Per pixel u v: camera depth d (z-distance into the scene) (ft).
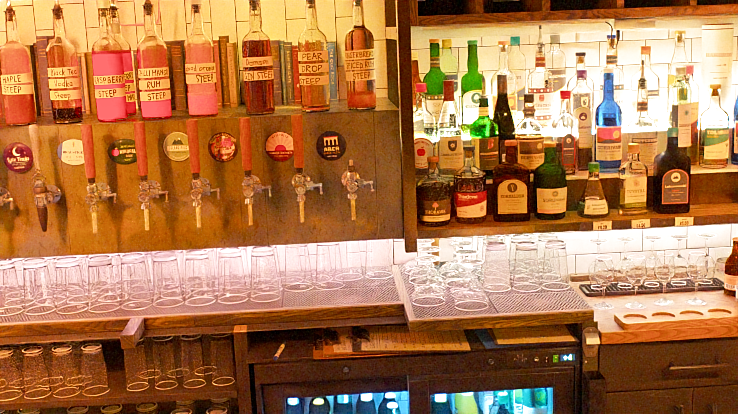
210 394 8.495
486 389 8.400
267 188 8.004
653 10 8.097
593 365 8.370
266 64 8.141
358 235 8.399
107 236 8.281
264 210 8.311
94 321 8.527
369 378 8.440
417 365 8.317
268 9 9.482
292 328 8.471
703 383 8.460
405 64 8.065
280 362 8.298
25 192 8.169
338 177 8.289
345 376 8.301
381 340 8.503
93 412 10.162
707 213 8.577
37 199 7.816
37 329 8.511
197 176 7.870
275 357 8.236
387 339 8.532
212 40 9.010
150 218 8.271
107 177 8.182
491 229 8.395
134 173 8.187
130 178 8.194
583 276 9.861
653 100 9.470
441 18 8.016
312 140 8.214
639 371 8.405
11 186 8.152
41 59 8.991
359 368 8.294
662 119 9.912
